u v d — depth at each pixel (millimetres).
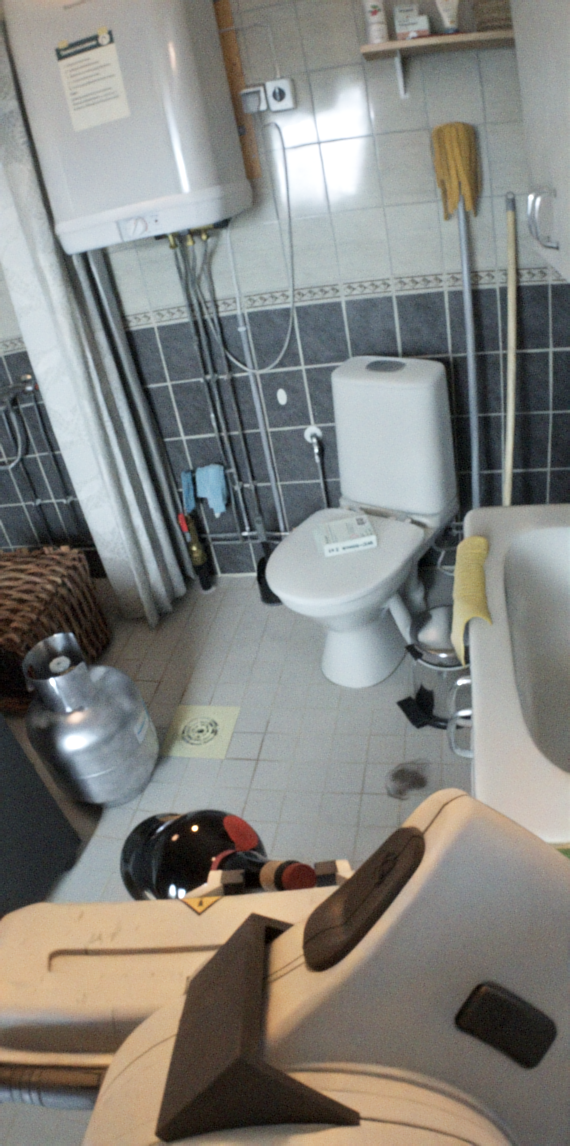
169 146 1332
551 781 599
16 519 2622
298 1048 91
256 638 2230
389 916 102
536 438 2018
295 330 1972
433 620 1707
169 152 1340
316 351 1999
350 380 1788
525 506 1015
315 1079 88
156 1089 92
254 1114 77
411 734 1769
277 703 1962
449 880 104
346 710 1888
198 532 2485
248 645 2208
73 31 1196
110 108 1294
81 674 1523
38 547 2687
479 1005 97
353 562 1726
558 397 1925
